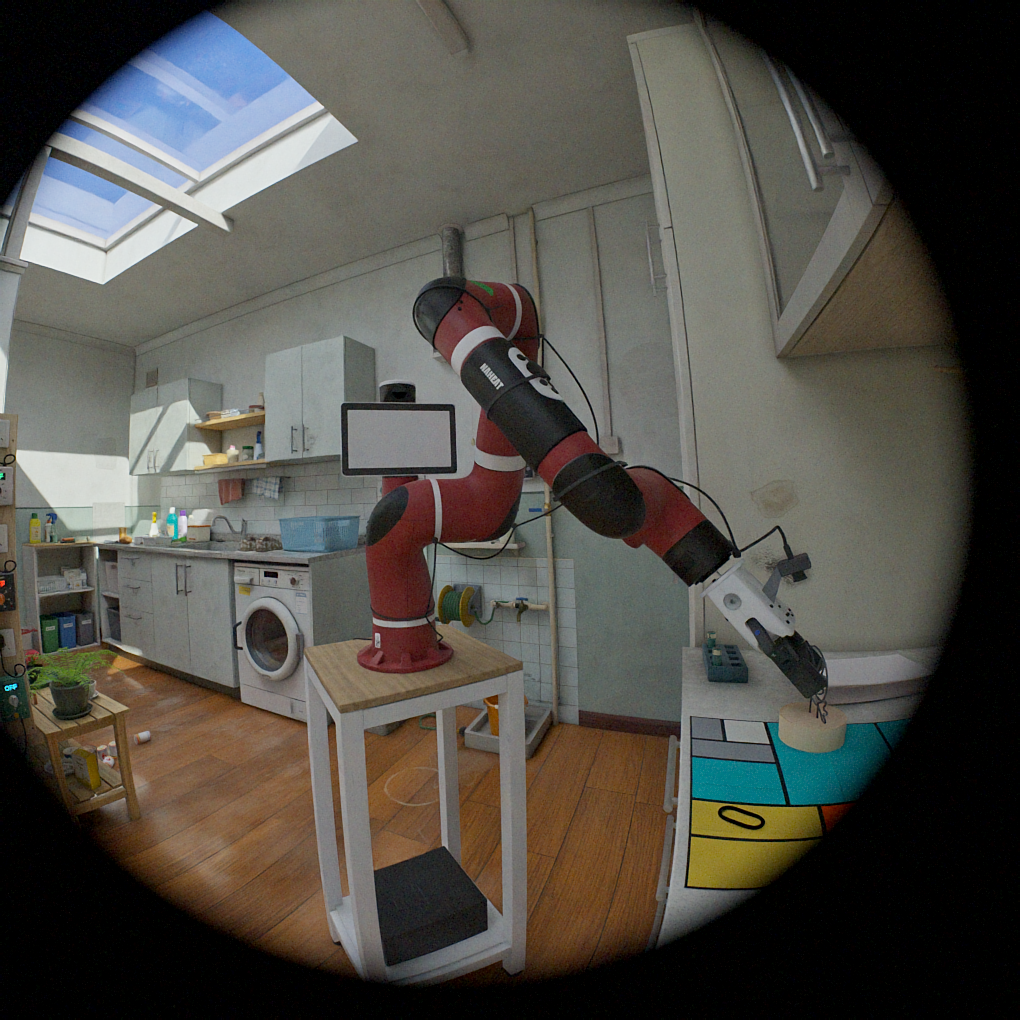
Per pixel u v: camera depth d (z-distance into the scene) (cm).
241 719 232.0
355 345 269.6
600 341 223.0
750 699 61.5
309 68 145.6
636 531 52.9
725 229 86.7
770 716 55.6
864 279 47.3
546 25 131.5
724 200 86.7
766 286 82.2
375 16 126.4
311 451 267.1
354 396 265.9
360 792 73.8
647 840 134.2
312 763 99.7
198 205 214.9
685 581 58.1
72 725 128.1
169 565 283.2
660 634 205.6
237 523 337.4
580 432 54.8
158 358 402.4
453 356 64.9
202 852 129.6
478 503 89.2
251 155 218.9
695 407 88.6
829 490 77.2
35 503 336.3
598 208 226.8
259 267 289.4
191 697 257.5
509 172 210.5
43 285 275.1
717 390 86.9
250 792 167.3
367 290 292.3
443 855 105.8
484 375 60.5
